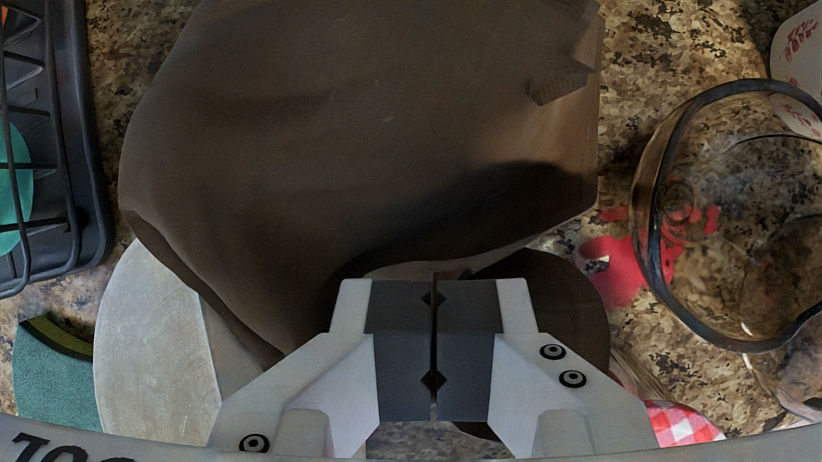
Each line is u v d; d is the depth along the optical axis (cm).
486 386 8.7
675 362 30.1
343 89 16.4
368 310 8.8
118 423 18.7
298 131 16.4
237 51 16.8
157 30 30.0
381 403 9.0
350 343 8.1
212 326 17.3
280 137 16.3
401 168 17.0
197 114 15.8
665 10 28.1
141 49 30.2
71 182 31.0
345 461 5.2
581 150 26.3
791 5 27.3
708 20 27.9
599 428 6.3
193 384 17.1
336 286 21.4
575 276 18.8
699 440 18.9
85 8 30.2
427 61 16.0
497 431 8.8
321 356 7.8
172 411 17.5
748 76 28.1
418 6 16.0
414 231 22.1
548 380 7.2
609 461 5.0
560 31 16.1
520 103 17.3
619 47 28.5
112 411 18.8
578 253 29.9
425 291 9.3
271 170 16.7
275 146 16.3
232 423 6.5
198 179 15.7
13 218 27.6
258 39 16.9
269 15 17.1
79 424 30.1
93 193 29.7
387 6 16.1
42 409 30.3
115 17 30.1
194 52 16.8
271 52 16.8
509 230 25.3
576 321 14.3
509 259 23.6
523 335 8.2
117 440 5.2
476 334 8.3
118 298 18.4
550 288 17.8
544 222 25.0
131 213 15.8
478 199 23.2
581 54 22.4
